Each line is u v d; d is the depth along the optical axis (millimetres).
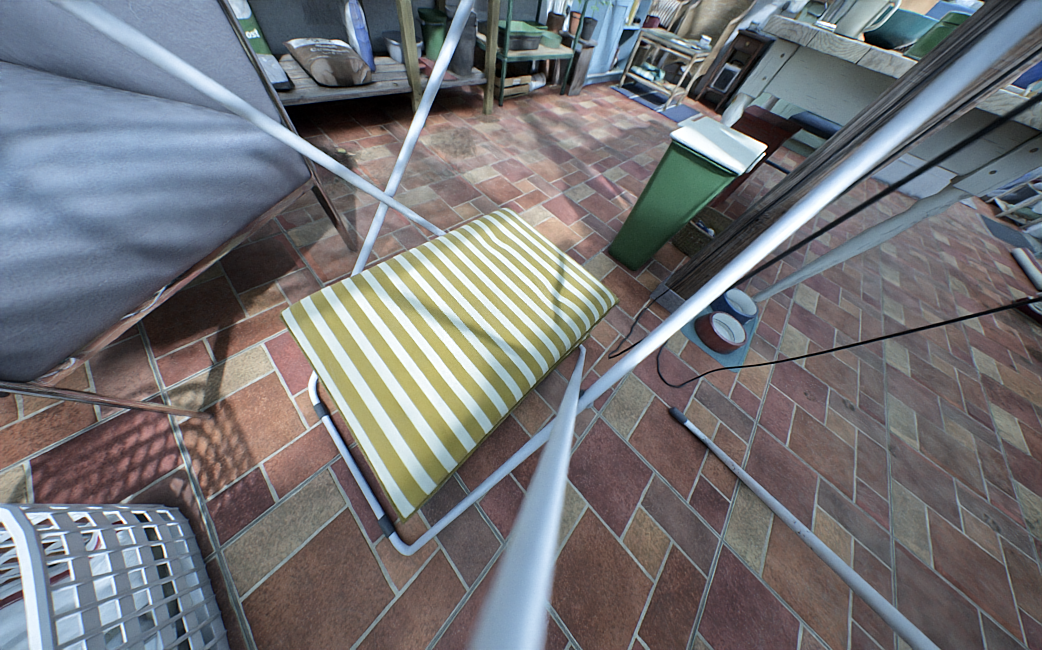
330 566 510
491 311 423
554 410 758
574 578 564
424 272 443
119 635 395
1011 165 628
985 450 958
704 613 570
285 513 540
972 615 660
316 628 466
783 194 623
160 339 676
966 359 1240
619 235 1098
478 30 1817
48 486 502
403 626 485
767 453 801
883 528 741
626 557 600
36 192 340
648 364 902
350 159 1240
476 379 359
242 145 516
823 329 1173
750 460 779
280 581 488
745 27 2478
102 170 382
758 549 656
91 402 411
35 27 401
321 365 344
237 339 709
